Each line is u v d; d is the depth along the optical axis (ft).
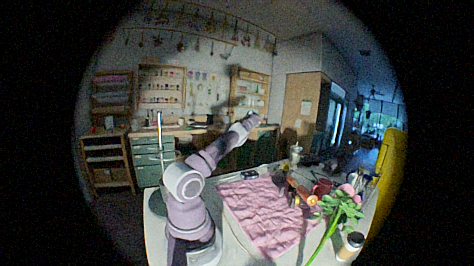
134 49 4.974
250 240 1.201
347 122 12.365
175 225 0.777
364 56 6.990
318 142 9.119
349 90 10.932
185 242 0.759
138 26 4.598
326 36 6.575
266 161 9.212
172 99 6.835
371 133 16.127
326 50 6.888
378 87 12.424
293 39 8.056
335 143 11.399
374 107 20.072
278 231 1.323
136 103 5.466
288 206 1.755
